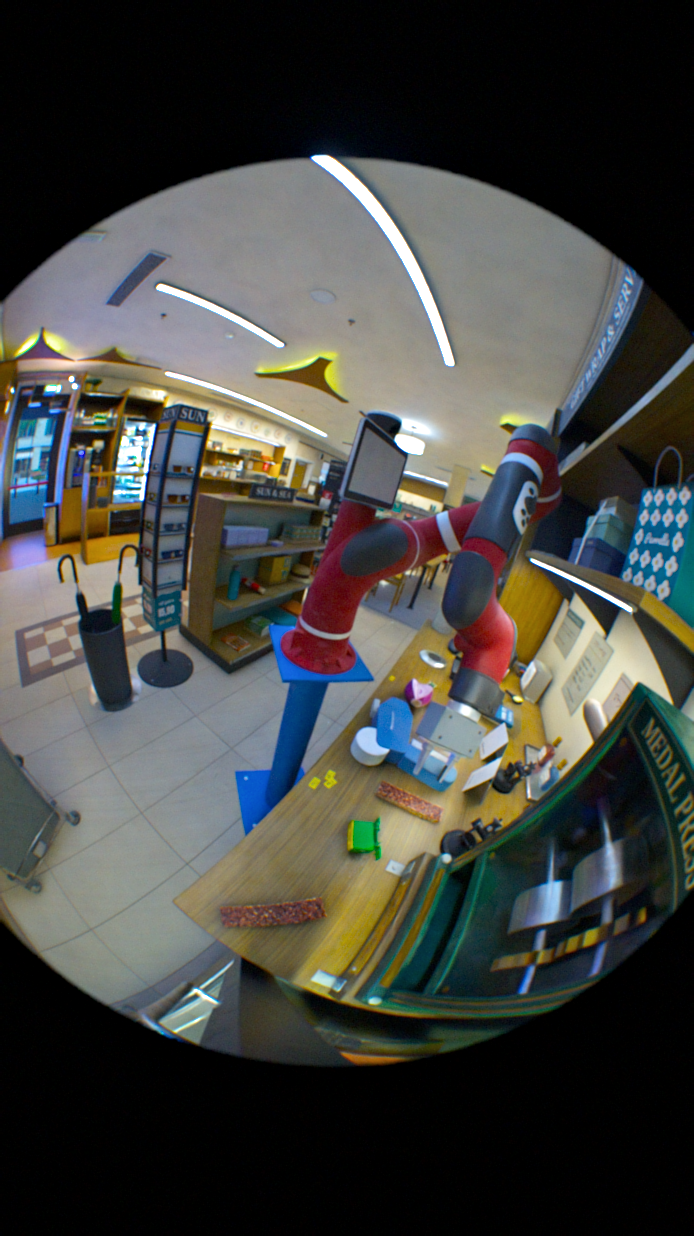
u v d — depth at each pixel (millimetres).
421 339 1473
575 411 495
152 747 1132
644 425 162
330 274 836
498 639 393
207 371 2901
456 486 5929
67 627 1579
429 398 2707
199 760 1183
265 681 1899
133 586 2492
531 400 1655
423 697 609
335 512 2654
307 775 413
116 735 1084
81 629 1014
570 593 830
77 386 1811
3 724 650
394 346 1725
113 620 1166
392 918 180
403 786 429
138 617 2067
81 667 1342
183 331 1585
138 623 1996
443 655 944
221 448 5297
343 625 656
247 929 159
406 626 3455
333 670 673
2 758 279
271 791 1010
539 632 1014
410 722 540
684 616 152
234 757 1276
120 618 1241
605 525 386
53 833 443
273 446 6817
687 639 131
